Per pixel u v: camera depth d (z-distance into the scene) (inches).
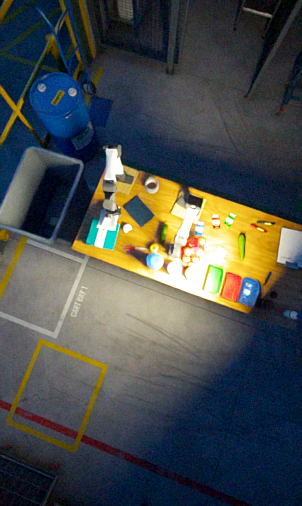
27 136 155.71
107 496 84.08
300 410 87.74
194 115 106.83
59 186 96.13
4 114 158.37
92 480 84.90
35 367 90.98
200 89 108.84
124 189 65.53
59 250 97.92
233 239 63.50
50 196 94.15
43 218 94.04
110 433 87.19
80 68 108.29
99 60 111.76
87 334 92.66
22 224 83.02
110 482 84.74
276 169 102.45
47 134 101.86
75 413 88.34
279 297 61.04
